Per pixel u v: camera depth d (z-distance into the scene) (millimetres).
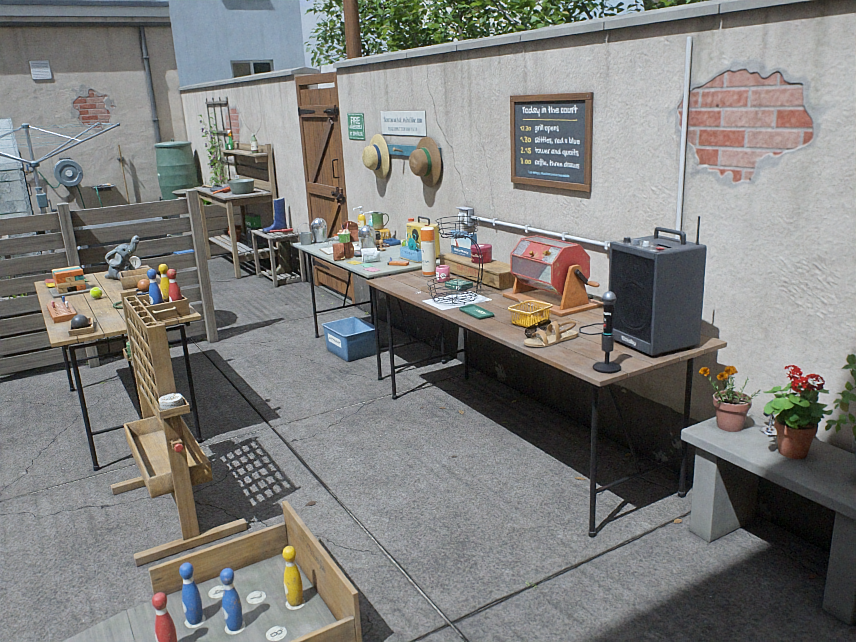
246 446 3862
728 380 2758
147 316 2917
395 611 2565
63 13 9498
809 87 2496
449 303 3601
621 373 2650
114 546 3036
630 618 2471
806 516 2834
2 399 4675
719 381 3074
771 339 2817
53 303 3809
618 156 3327
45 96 9636
